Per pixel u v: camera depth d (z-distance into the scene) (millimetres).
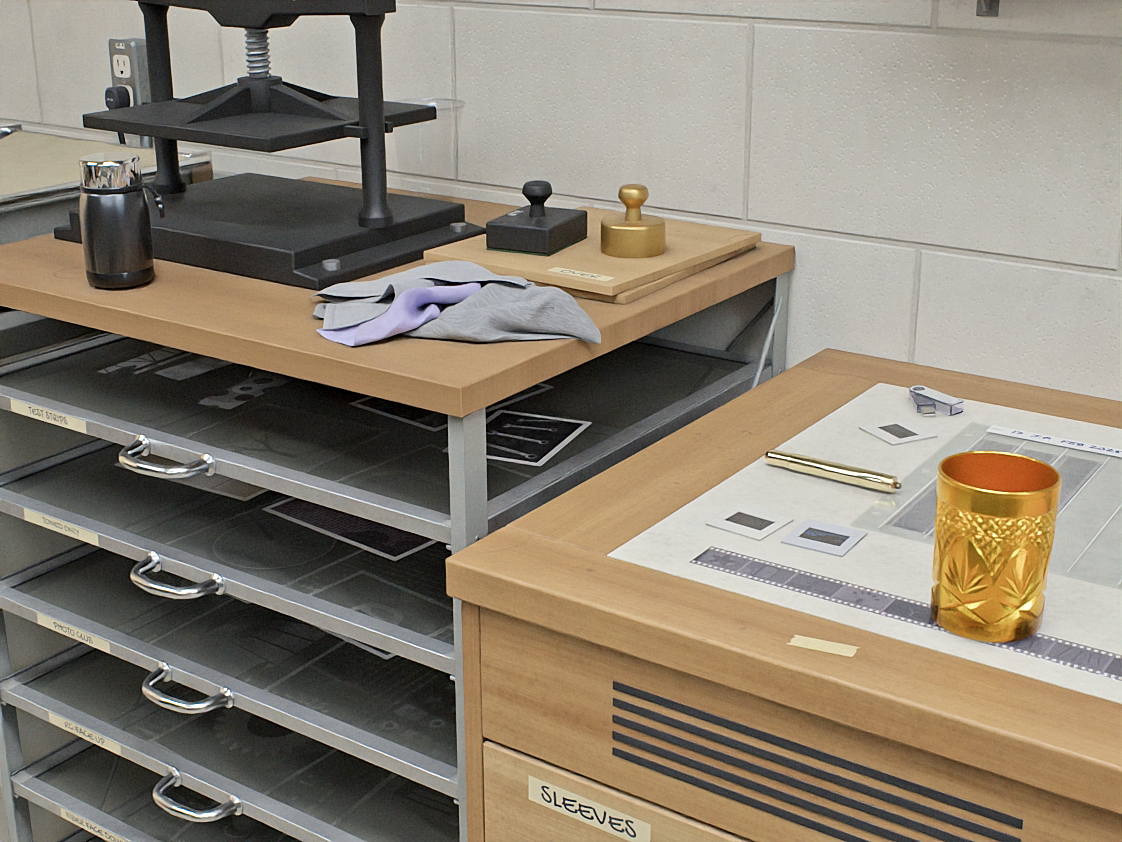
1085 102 1439
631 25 1700
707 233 1621
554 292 1316
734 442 1385
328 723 1442
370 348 1303
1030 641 1028
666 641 1052
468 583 1148
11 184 1867
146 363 1703
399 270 1556
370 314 1352
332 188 1774
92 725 1673
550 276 1460
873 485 1270
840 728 998
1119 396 1493
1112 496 1263
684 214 1725
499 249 1550
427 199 1712
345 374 1275
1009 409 1467
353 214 1640
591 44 1737
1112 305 1474
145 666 1573
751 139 1651
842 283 1634
